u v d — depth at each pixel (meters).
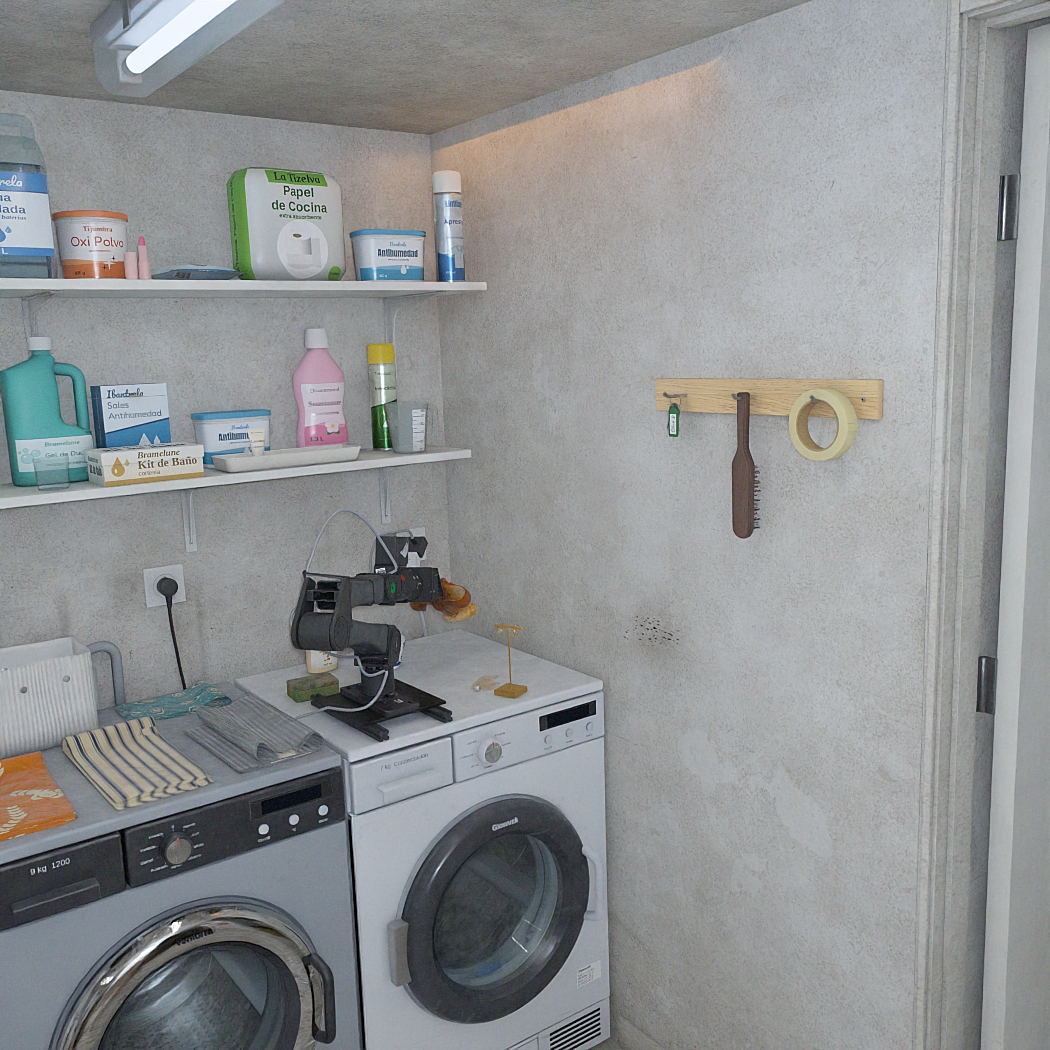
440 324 2.551
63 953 1.594
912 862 1.645
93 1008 1.587
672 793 2.084
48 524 2.082
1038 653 1.601
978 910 1.748
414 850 1.955
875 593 1.634
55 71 1.831
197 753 1.865
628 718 2.164
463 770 1.996
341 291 2.144
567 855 2.132
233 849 1.734
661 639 2.050
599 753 2.208
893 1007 1.712
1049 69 1.437
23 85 1.917
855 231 1.579
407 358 2.517
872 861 1.707
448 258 2.278
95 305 2.085
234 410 2.258
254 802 1.745
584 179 2.058
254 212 2.059
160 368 2.175
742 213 1.750
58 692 1.919
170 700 2.138
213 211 2.201
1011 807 1.624
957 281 1.461
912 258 1.509
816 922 1.822
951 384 1.486
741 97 1.720
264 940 1.741
